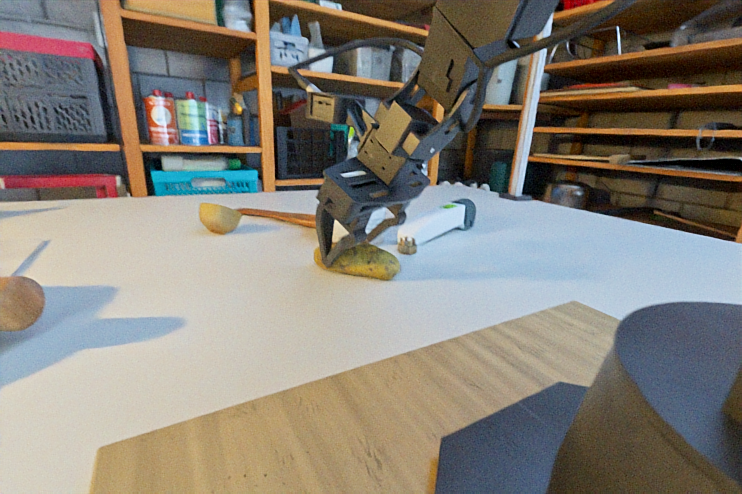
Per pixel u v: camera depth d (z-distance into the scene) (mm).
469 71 258
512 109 1678
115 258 413
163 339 263
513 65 1650
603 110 1831
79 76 1096
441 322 305
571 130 1475
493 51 256
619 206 1786
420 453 158
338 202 292
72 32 1378
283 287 358
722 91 1079
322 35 1665
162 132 1210
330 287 363
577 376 215
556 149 2067
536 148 2172
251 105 1779
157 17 1089
